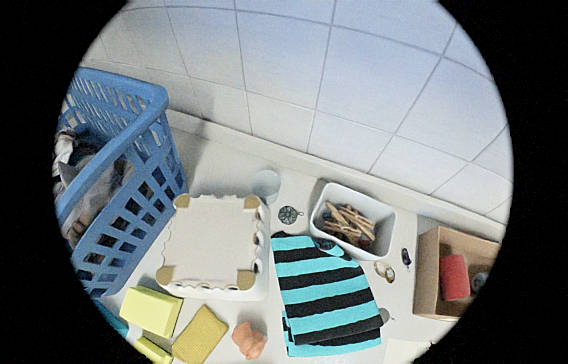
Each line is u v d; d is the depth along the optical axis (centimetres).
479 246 36.7
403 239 42.0
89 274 34.8
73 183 18.4
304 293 35.1
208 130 52.3
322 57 29.8
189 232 33.0
